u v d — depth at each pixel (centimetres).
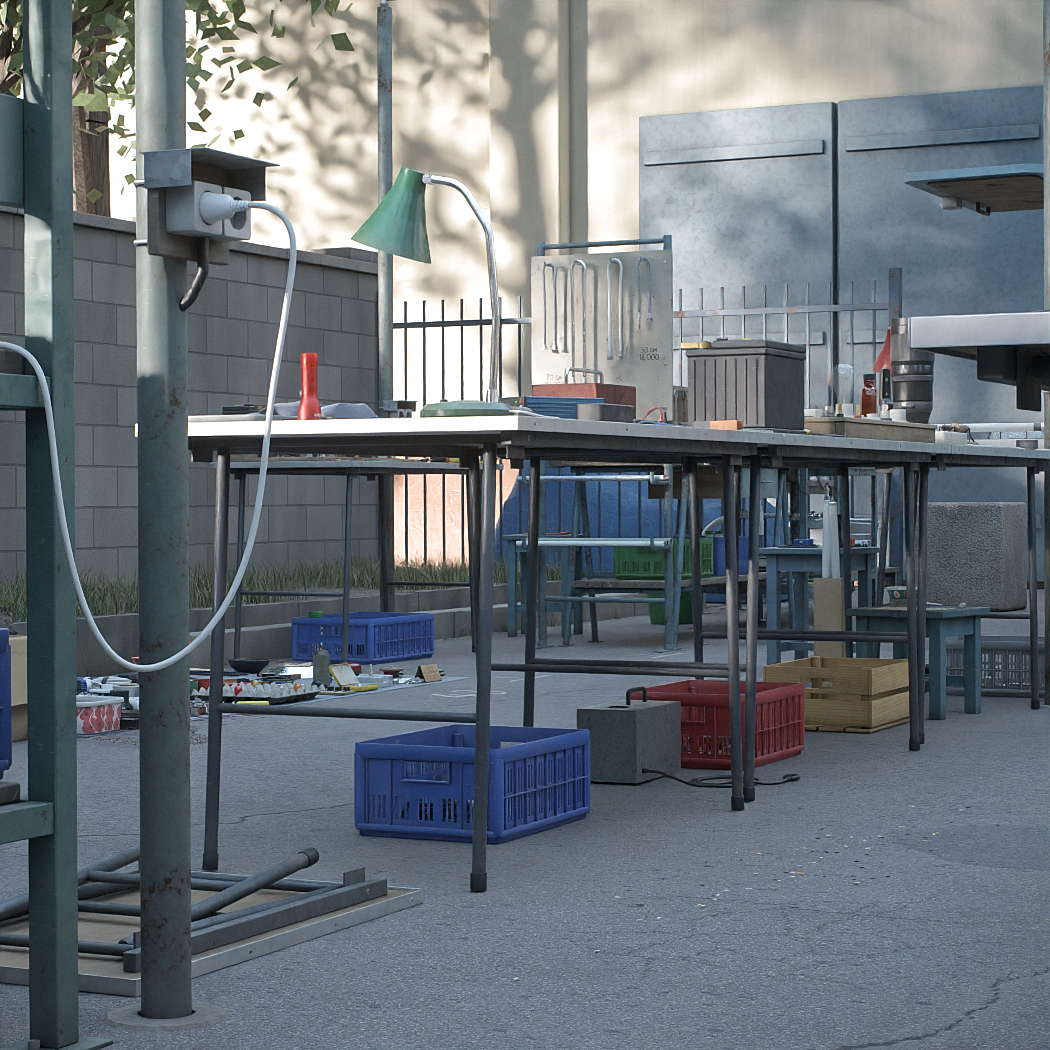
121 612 963.0
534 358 974.1
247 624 1011.7
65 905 264.7
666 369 948.9
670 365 948.1
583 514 1001.6
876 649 736.7
